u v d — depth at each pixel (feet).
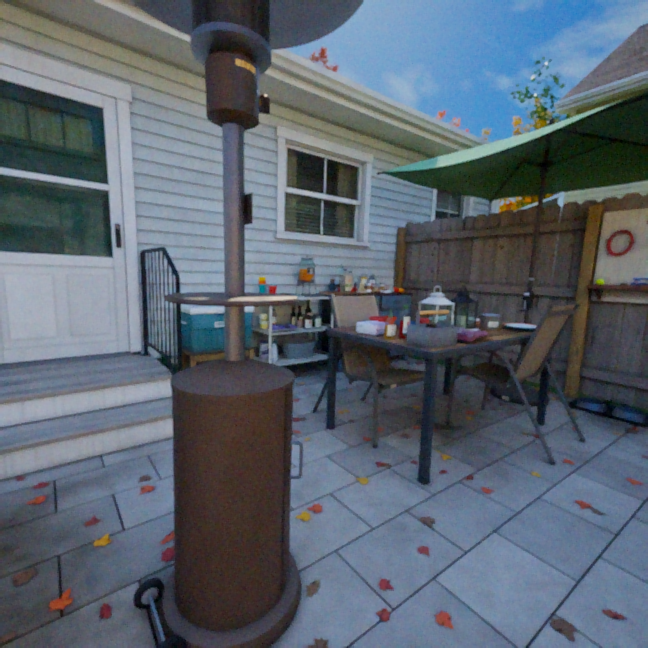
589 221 10.852
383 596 4.233
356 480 6.510
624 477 6.999
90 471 6.623
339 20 4.119
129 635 3.751
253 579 3.602
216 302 3.104
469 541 5.138
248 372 3.597
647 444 8.449
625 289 9.994
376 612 4.029
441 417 9.525
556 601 4.288
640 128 8.457
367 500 5.950
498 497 6.178
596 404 10.325
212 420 3.296
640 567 4.864
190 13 4.189
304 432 8.377
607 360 10.947
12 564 4.602
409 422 9.132
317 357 12.988
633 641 3.900
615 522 5.705
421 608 4.107
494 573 4.623
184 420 3.409
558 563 4.840
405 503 5.908
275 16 4.227
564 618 4.092
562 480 6.860
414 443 8.006
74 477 6.435
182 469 3.503
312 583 4.357
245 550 3.520
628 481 6.870
